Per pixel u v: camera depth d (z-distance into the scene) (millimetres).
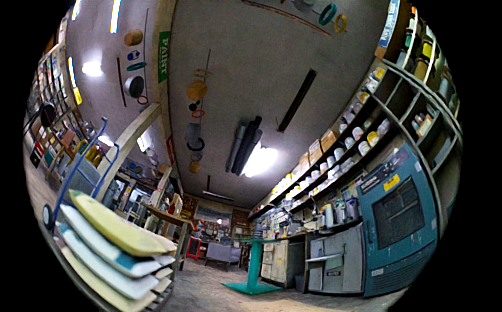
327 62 1634
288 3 1111
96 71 1853
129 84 1630
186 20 1402
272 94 2222
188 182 5069
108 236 252
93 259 138
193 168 3187
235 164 3299
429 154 388
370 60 1324
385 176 659
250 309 536
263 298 810
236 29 1520
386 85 901
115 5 674
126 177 5214
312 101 2178
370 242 515
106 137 3931
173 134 3231
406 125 638
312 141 2823
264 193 4832
